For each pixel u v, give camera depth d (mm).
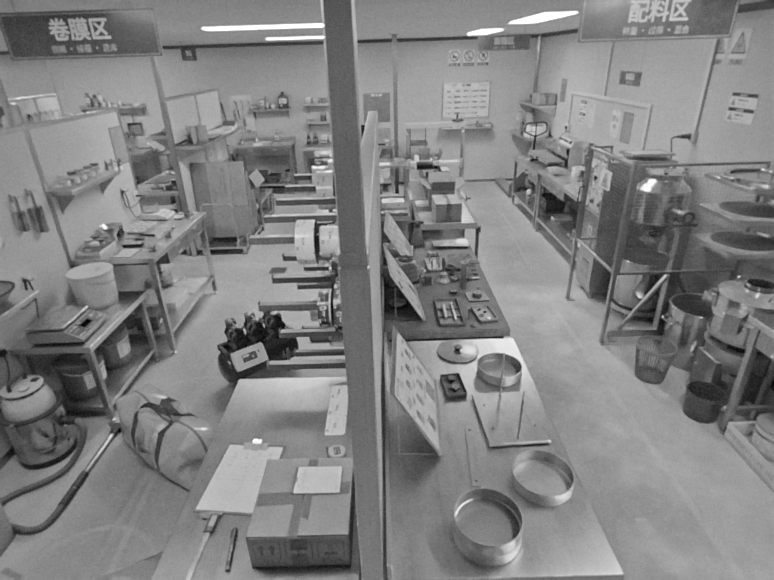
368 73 8242
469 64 8191
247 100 8404
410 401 1768
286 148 8187
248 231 6038
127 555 2349
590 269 4525
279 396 2140
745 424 2884
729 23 1941
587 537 1455
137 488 2719
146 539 2425
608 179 3713
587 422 3097
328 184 2952
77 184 3542
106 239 3989
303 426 1961
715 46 3827
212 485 1695
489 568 1376
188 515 1590
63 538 2444
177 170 5489
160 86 5109
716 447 2873
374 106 8460
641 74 4964
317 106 8464
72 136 3625
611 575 1351
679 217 3533
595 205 4405
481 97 8415
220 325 4376
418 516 1538
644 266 3908
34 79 8245
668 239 4574
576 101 6645
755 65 3450
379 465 1300
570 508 1549
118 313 3337
